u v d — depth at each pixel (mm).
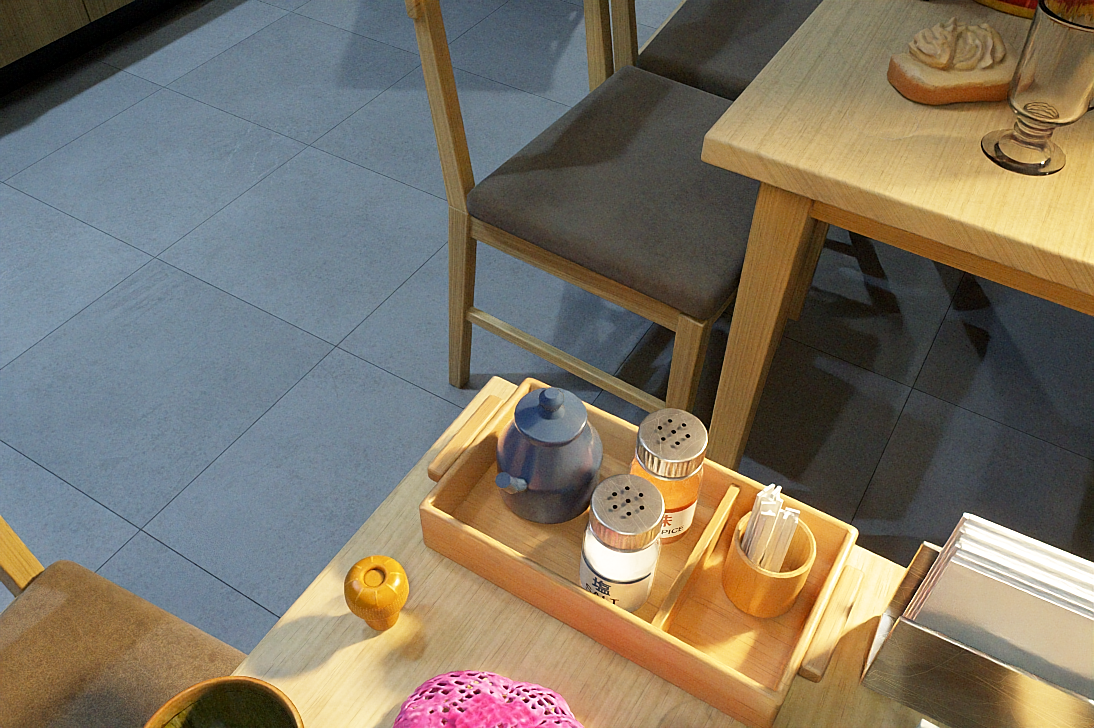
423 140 2116
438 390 1607
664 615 495
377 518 576
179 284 1779
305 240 1872
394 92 2251
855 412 1588
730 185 1282
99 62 2324
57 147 2076
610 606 494
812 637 486
